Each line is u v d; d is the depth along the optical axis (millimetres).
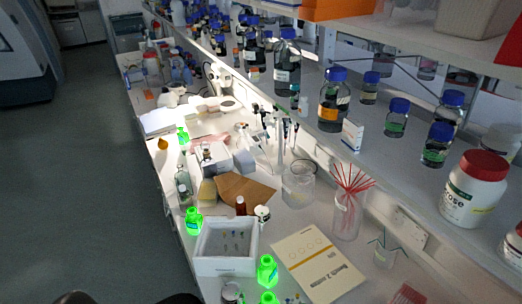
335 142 849
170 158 1749
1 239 2458
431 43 526
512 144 673
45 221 2593
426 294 1010
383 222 1225
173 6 2197
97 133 3875
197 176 1599
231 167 1613
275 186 1507
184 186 1326
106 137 3779
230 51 1655
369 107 1023
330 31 1253
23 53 4310
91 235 2449
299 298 994
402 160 768
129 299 1976
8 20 4115
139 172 3145
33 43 4633
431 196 655
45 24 5497
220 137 1910
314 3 687
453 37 560
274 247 1167
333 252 1139
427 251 1053
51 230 2503
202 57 2925
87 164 3301
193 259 1049
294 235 1211
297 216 1335
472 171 526
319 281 1042
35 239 2429
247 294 1042
